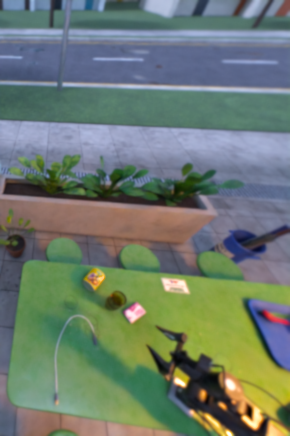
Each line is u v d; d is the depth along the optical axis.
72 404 0.765
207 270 1.431
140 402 0.767
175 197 1.799
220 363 0.845
